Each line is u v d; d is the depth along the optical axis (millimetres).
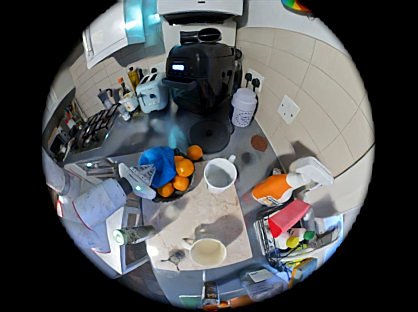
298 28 97
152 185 281
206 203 321
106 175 537
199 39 295
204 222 282
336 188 114
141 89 445
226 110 602
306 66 167
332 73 87
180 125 529
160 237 237
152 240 224
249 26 307
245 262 179
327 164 168
